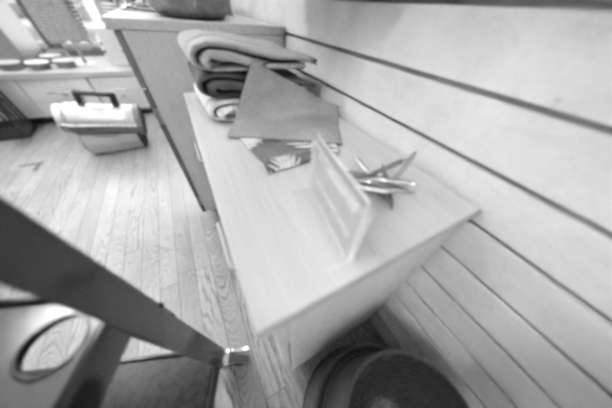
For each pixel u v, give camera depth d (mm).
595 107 228
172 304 872
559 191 272
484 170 345
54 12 1653
